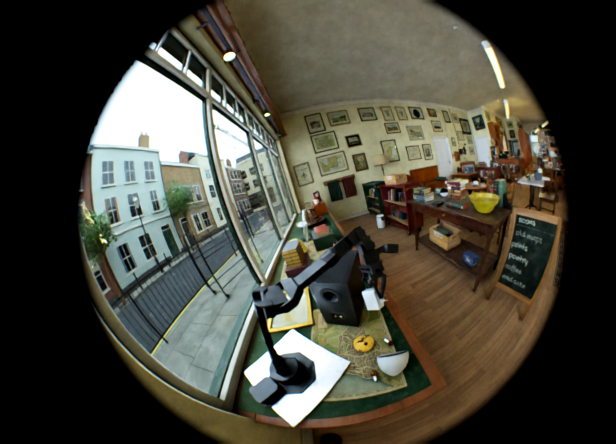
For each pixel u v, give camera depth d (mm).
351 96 3070
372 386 255
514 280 381
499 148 2718
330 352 437
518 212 399
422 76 1878
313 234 1540
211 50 357
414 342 363
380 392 222
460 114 3528
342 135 3629
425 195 1430
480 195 814
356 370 337
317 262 392
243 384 285
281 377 293
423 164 4021
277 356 309
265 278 1043
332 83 2335
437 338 635
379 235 2678
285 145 3565
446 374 334
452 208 1037
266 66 1345
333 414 175
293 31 759
